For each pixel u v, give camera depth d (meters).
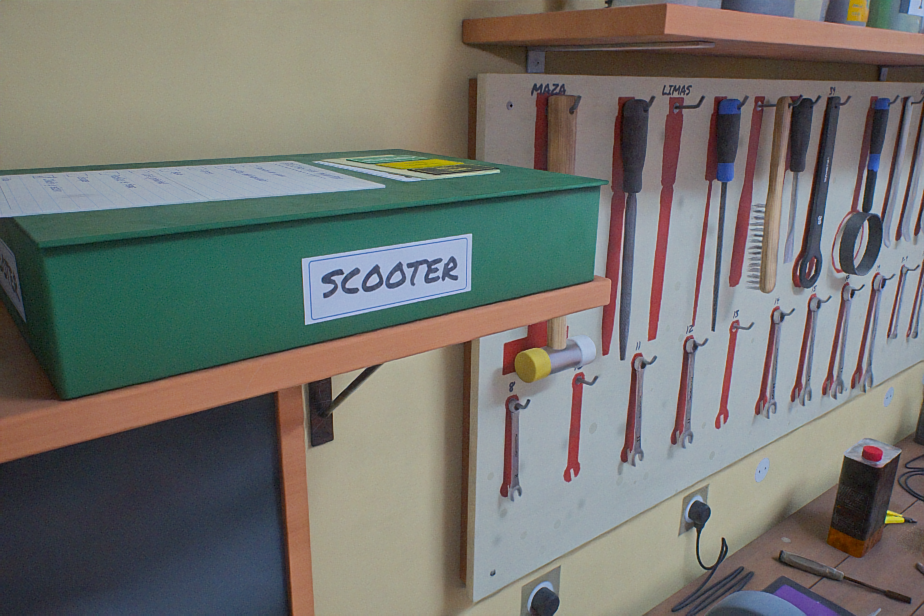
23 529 0.560
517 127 0.727
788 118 0.960
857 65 1.215
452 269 0.425
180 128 0.566
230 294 0.344
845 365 1.397
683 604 1.200
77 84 0.515
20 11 0.484
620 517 1.029
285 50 0.602
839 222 1.227
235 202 0.377
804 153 1.041
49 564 0.579
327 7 0.615
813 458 1.519
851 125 1.167
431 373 0.793
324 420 0.715
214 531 0.665
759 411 1.218
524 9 0.747
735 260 1.049
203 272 0.333
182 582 0.657
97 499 0.590
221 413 0.639
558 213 0.469
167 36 0.543
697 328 1.031
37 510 0.563
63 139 0.518
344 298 0.383
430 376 0.793
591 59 0.825
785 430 1.301
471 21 0.691
